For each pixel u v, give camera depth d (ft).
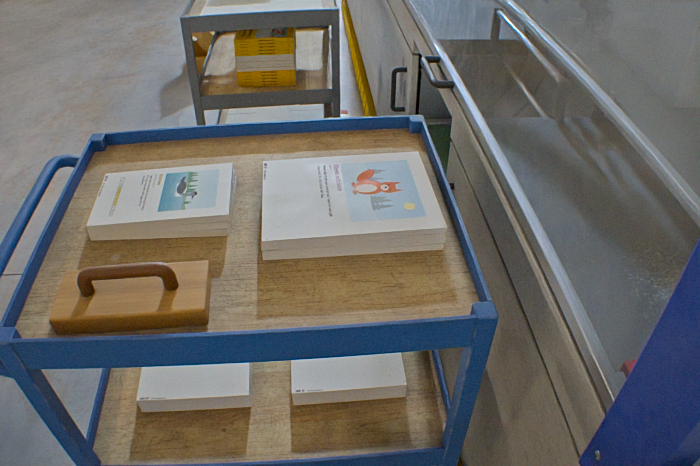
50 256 2.528
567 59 2.265
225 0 6.099
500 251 3.134
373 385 3.105
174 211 2.622
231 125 3.316
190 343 2.105
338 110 6.341
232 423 3.032
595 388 2.072
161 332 2.195
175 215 2.599
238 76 6.319
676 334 1.501
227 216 2.615
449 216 2.785
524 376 2.821
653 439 1.611
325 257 2.550
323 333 2.136
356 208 2.628
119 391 3.162
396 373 3.169
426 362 3.378
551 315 2.455
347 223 2.543
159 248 2.584
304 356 2.215
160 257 2.536
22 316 2.230
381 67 7.607
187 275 2.310
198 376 3.128
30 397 2.248
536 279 2.619
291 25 5.655
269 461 2.775
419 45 4.980
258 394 3.187
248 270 2.479
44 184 3.015
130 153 3.228
